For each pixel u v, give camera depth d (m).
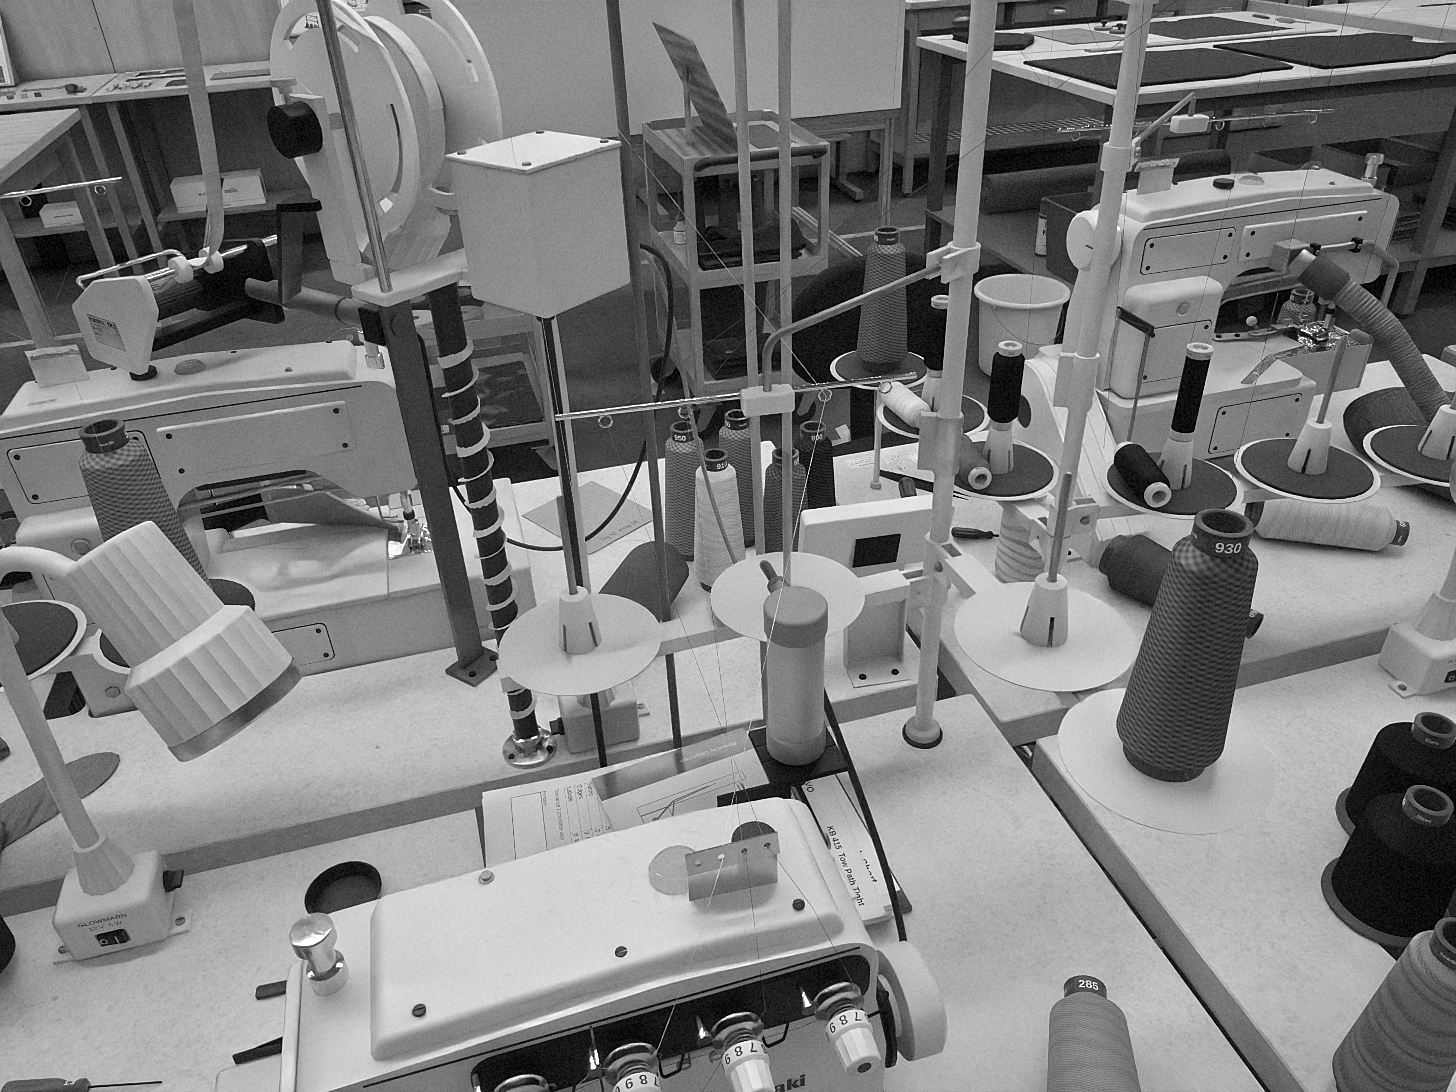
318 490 1.047
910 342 2.032
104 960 0.811
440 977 0.469
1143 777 0.623
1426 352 3.498
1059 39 3.775
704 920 0.483
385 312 0.875
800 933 0.488
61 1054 0.746
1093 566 1.206
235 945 0.819
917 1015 0.632
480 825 0.906
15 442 0.937
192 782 0.970
